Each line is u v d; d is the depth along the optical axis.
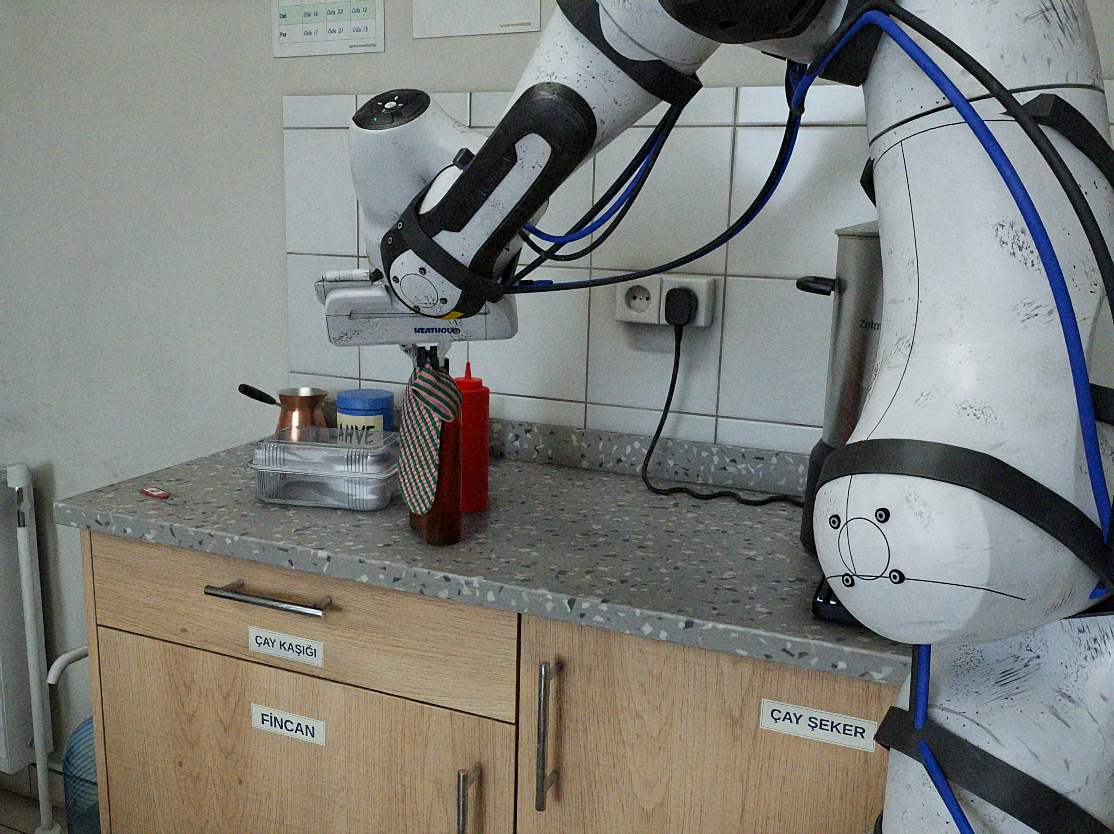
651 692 1.040
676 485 1.434
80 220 1.836
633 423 1.479
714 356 1.414
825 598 1.005
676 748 1.040
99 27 1.741
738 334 1.396
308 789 1.247
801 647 0.927
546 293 1.496
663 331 1.437
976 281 0.454
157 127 1.731
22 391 1.971
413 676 1.154
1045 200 0.449
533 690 1.095
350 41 1.556
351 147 0.872
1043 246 0.392
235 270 1.720
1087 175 0.454
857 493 0.435
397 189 0.877
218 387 1.780
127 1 1.709
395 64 1.535
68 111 1.801
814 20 0.526
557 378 1.514
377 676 1.174
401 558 1.106
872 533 0.426
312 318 1.666
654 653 1.030
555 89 0.688
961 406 0.433
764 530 1.240
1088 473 0.433
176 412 1.828
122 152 1.770
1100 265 0.360
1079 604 0.452
